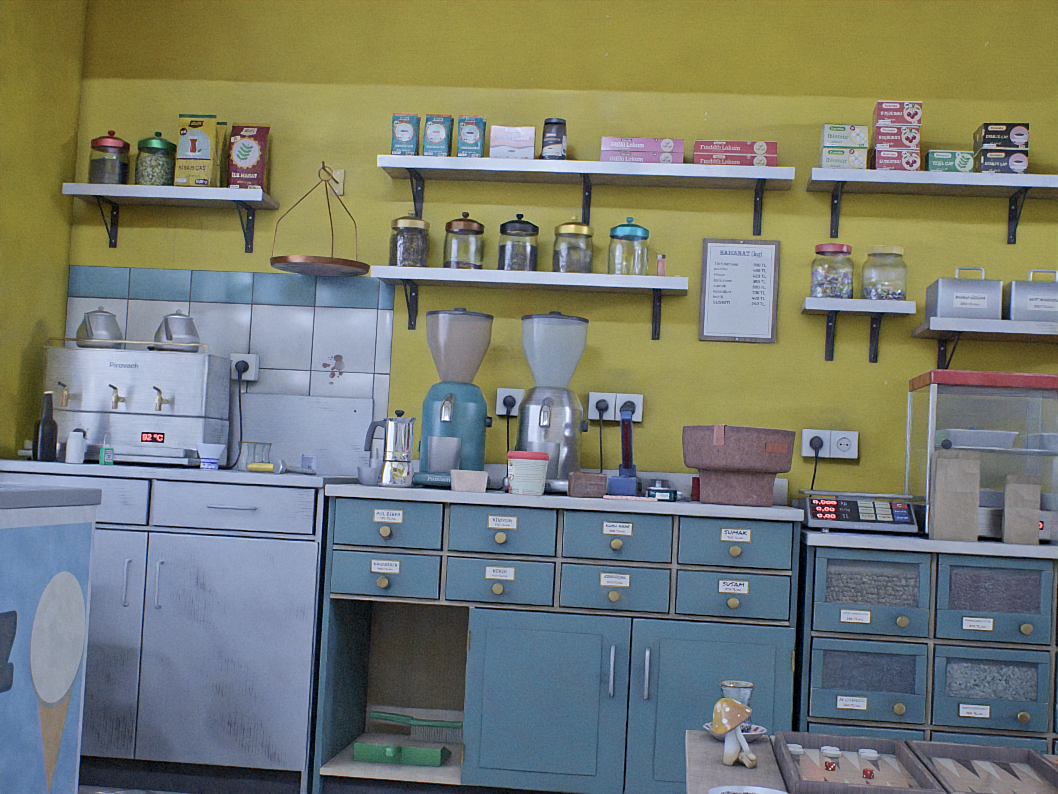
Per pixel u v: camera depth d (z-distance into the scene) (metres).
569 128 4.553
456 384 4.264
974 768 2.242
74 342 4.671
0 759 2.331
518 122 4.570
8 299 4.279
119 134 4.697
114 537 4.029
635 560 3.866
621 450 4.263
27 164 4.361
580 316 4.518
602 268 4.519
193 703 3.982
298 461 4.567
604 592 3.868
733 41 4.517
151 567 4.014
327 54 4.643
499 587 3.862
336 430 4.560
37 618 2.443
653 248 4.507
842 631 3.803
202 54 4.684
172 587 4.005
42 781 2.492
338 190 4.609
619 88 4.545
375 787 3.960
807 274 4.456
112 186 4.476
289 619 3.968
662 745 3.829
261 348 4.610
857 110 4.468
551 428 4.202
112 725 4.000
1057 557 3.740
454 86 4.597
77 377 4.321
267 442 4.580
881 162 4.250
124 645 4.009
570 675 3.862
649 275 4.504
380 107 4.617
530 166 4.332
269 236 4.629
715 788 1.911
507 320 4.540
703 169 4.280
